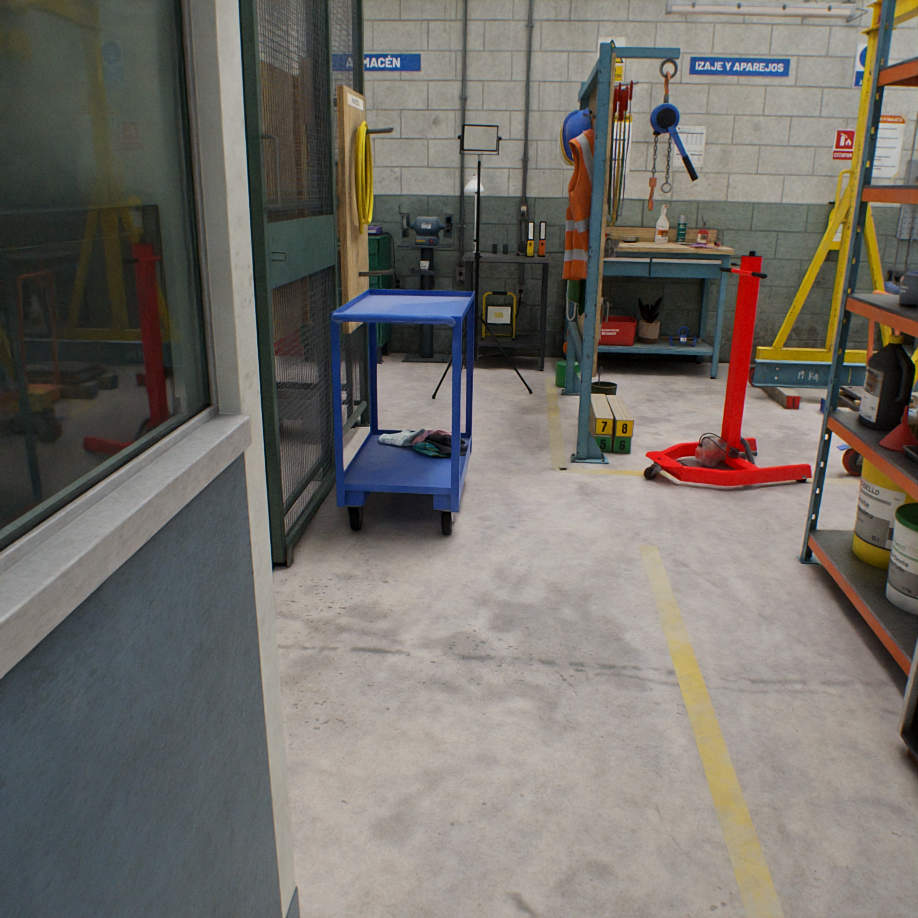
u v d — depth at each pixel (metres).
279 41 2.690
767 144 5.746
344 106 3.484
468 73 5.756
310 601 2.585
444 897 1.504
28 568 0.619
